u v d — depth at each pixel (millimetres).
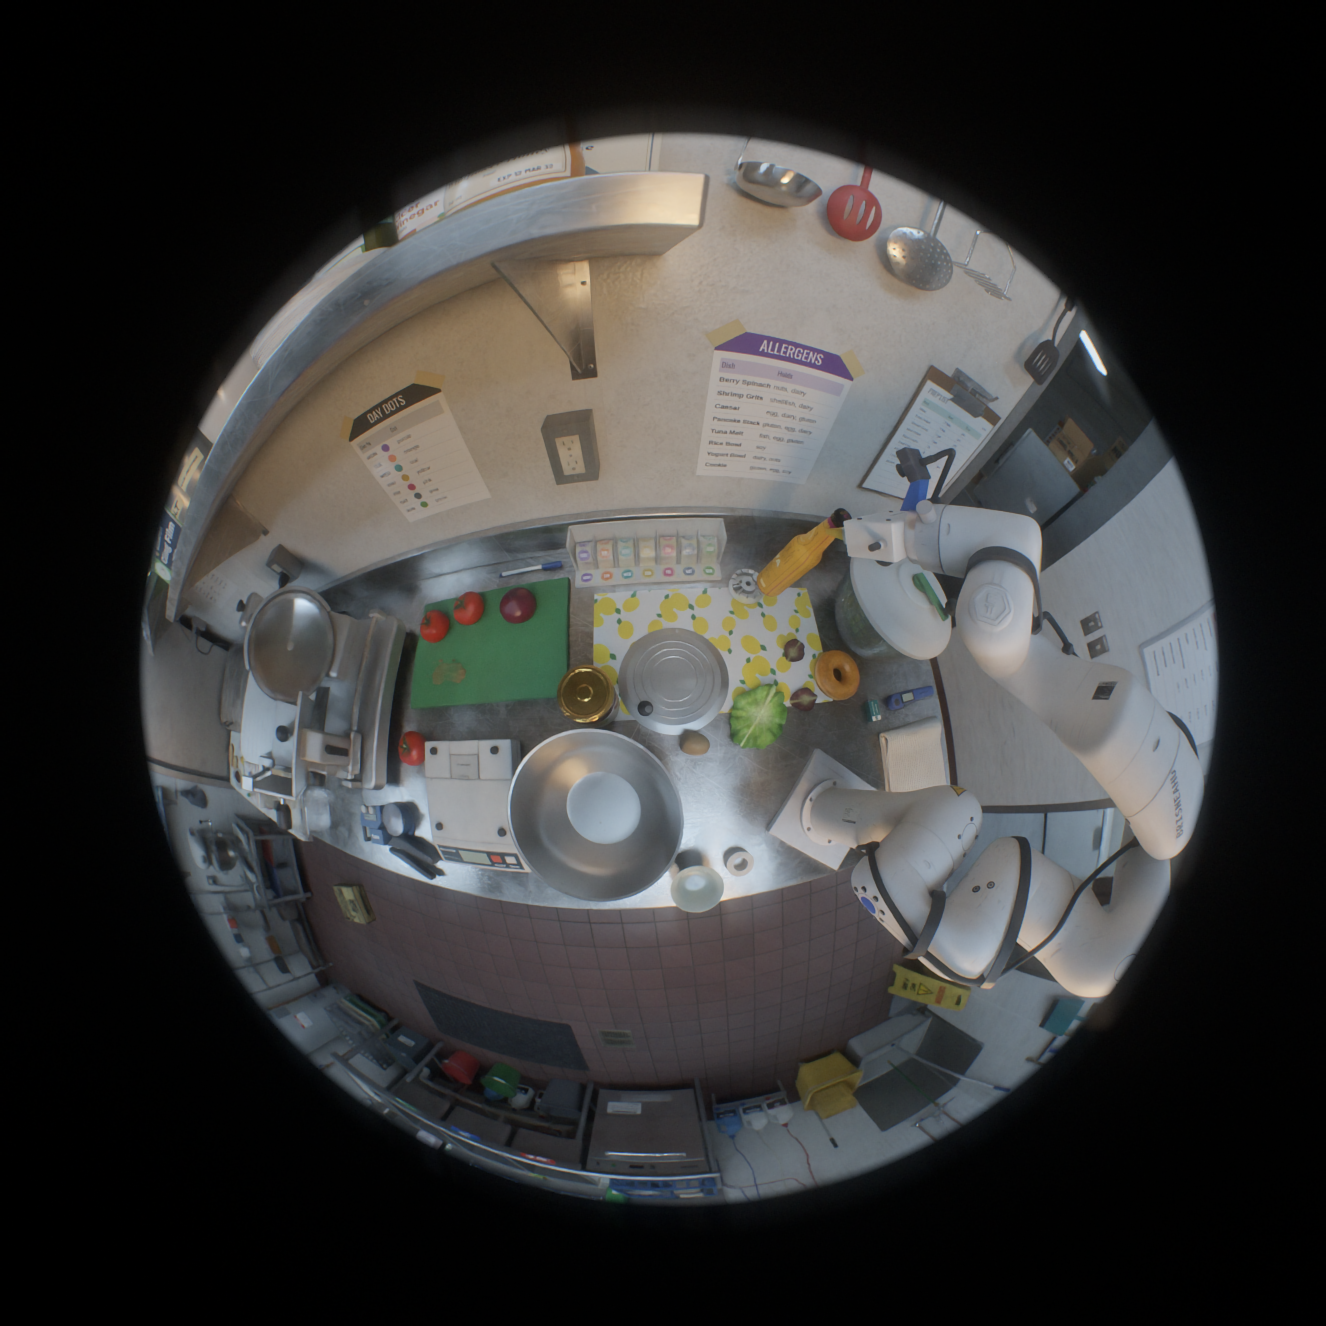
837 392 298
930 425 299
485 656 534
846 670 558
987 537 156
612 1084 630
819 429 375
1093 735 69
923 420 295
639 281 147
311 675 341
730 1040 860
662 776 440
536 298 86
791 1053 784
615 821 479
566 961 1017
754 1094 593
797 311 180
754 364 272
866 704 561
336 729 400
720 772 517
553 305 114
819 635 607
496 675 526
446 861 396
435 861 396
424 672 514
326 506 277
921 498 221
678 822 406
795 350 241
